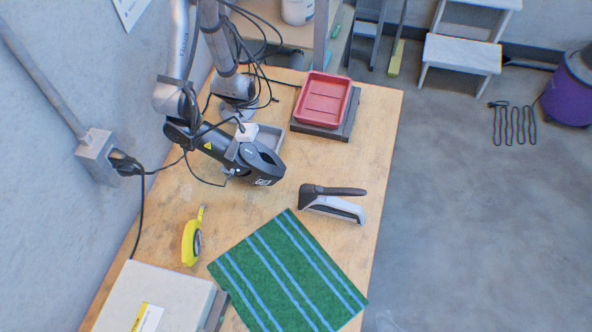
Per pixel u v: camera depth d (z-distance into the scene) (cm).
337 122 112.8
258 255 99.8
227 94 113.4
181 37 78.7
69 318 88.5
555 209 204.1
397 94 125.9
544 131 228.5
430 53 225.8
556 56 249.6
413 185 212.3
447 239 196.9
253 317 92.4
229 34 132.2
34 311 77.4
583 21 228.0
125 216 101.6
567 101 213.2
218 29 91.6
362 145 116.5
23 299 74.0
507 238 196.7
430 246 195.2
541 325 176.3
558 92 215.6
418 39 265.5
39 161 70.5
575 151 221.4
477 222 201.2
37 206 72.3
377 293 184.3
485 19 242.4
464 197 208.3
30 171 69.0
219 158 91.4
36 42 64.5
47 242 76.7
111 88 85.2
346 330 91.2
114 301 85.3
